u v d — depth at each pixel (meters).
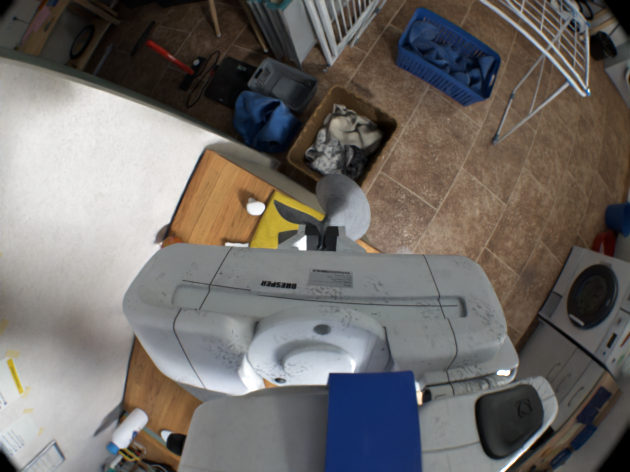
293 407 0.051
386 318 0.111
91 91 0.237
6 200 0.169
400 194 1.424
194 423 0.058
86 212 0.352
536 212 1.315
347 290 0.124
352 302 0.120
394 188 1.424
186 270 0.132
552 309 1.248
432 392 0.085
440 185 1.387
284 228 0.627
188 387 0.711
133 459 0.850
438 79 1.172
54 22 0.776
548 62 1.094
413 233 1.447
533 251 1.354
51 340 0.335
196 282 0.124
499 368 0.090
